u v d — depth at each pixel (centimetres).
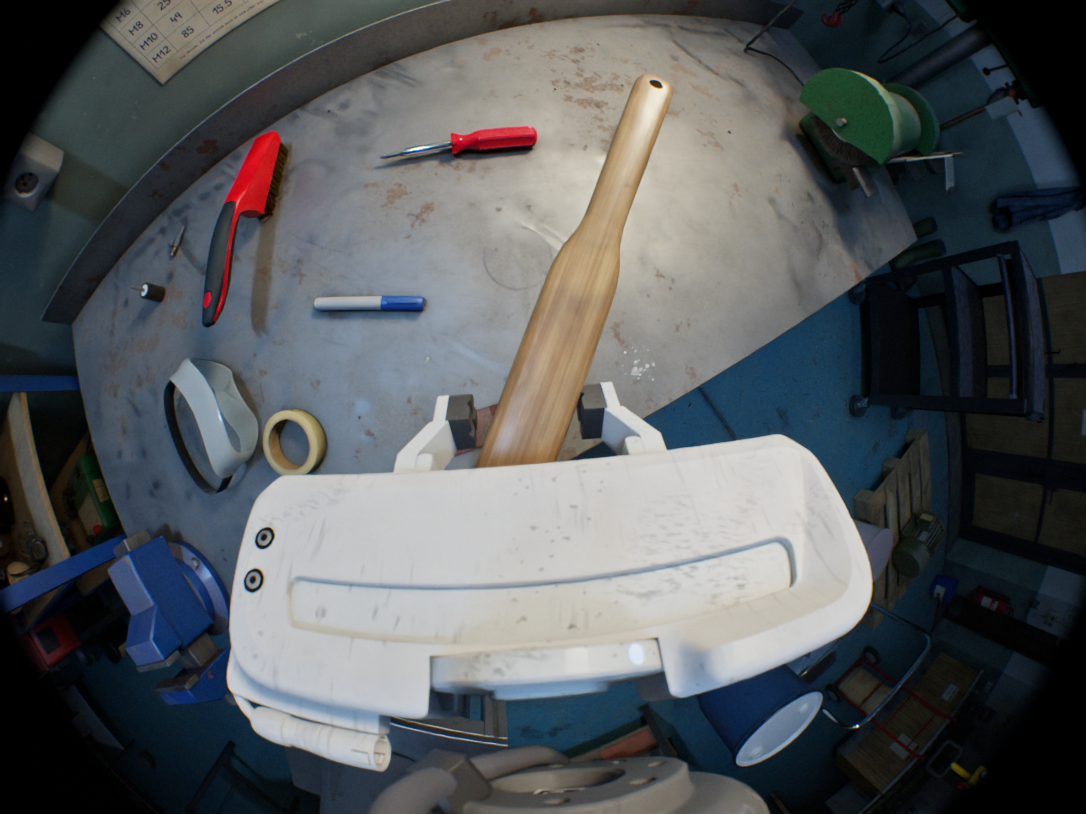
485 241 40.3
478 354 40.6
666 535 9.0
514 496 10.2
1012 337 55.5
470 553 8.9
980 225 93.7
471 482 10.6
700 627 6.9
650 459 11.0
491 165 40.0
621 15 41.5
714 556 8.7
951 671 143.0
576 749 138.5
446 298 40.0
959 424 179.1
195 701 20.5
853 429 153.2
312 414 38.2
